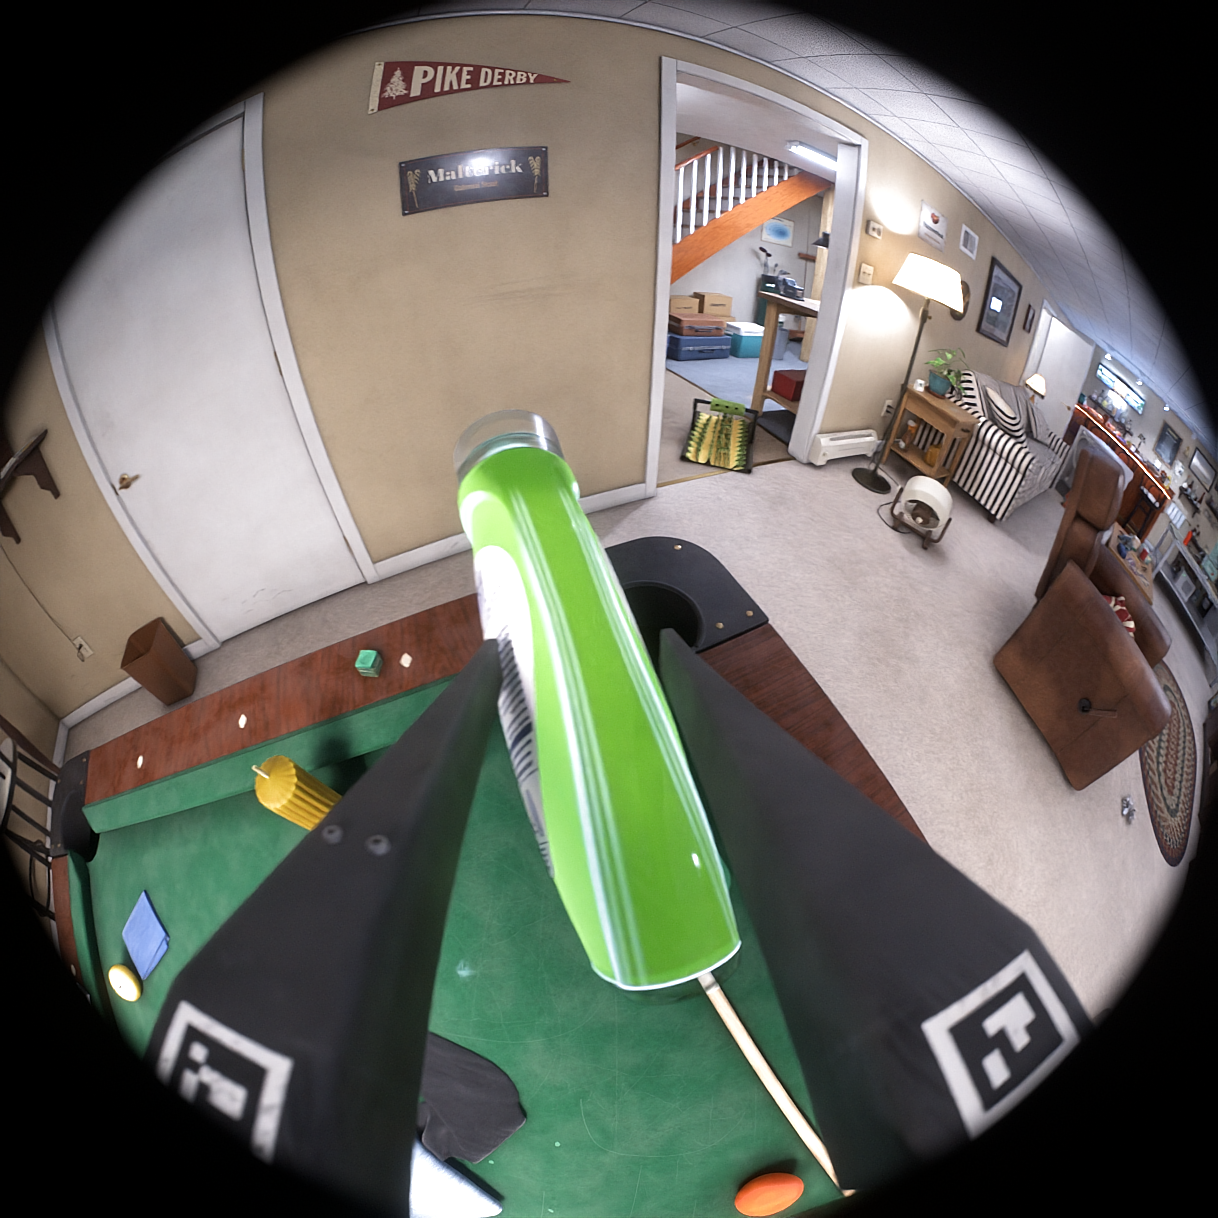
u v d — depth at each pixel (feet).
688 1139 0.564
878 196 3.434
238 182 1.220
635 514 6.374
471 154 2.215
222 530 3.814
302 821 0.948
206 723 1.294
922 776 3.693
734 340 11.813
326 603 5.283
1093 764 2.726
